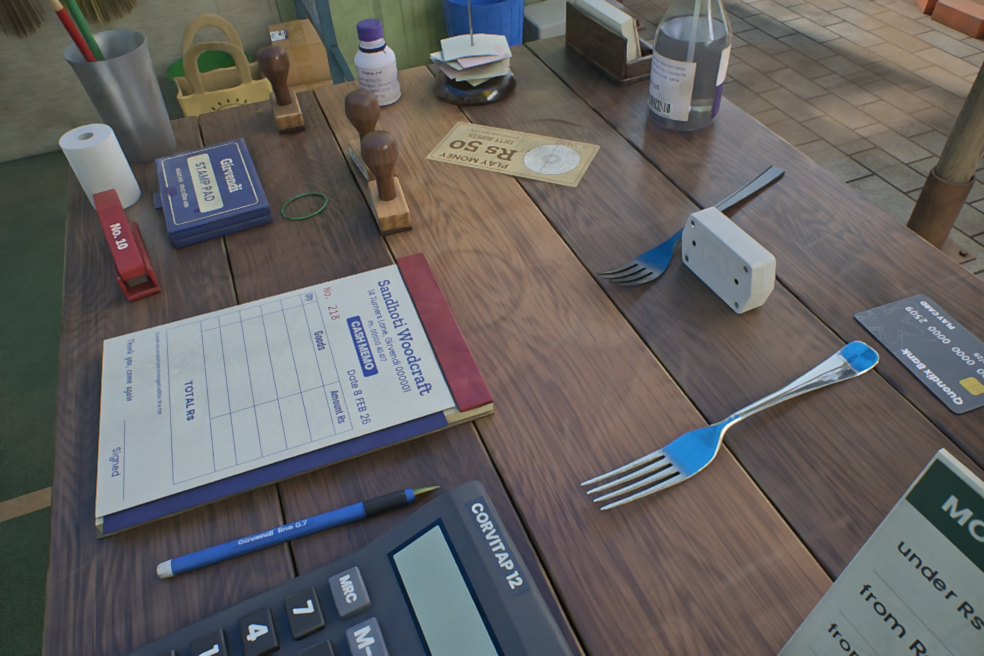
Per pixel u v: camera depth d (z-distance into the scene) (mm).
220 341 449
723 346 441
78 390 441
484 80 672
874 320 449
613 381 425
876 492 364
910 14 2826
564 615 327
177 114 2455
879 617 246
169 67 2247
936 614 226
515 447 394
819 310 459
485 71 664
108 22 2185
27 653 1194
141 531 369
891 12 2848
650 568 341
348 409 404
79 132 557
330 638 309
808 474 373
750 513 359
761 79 2505
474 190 576
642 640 317
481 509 329
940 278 475
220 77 2143
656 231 526
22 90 2237
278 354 438
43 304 1829
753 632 317
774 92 2434
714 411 406
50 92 2269
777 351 436
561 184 576
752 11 2925
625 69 680
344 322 456
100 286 512
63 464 401
